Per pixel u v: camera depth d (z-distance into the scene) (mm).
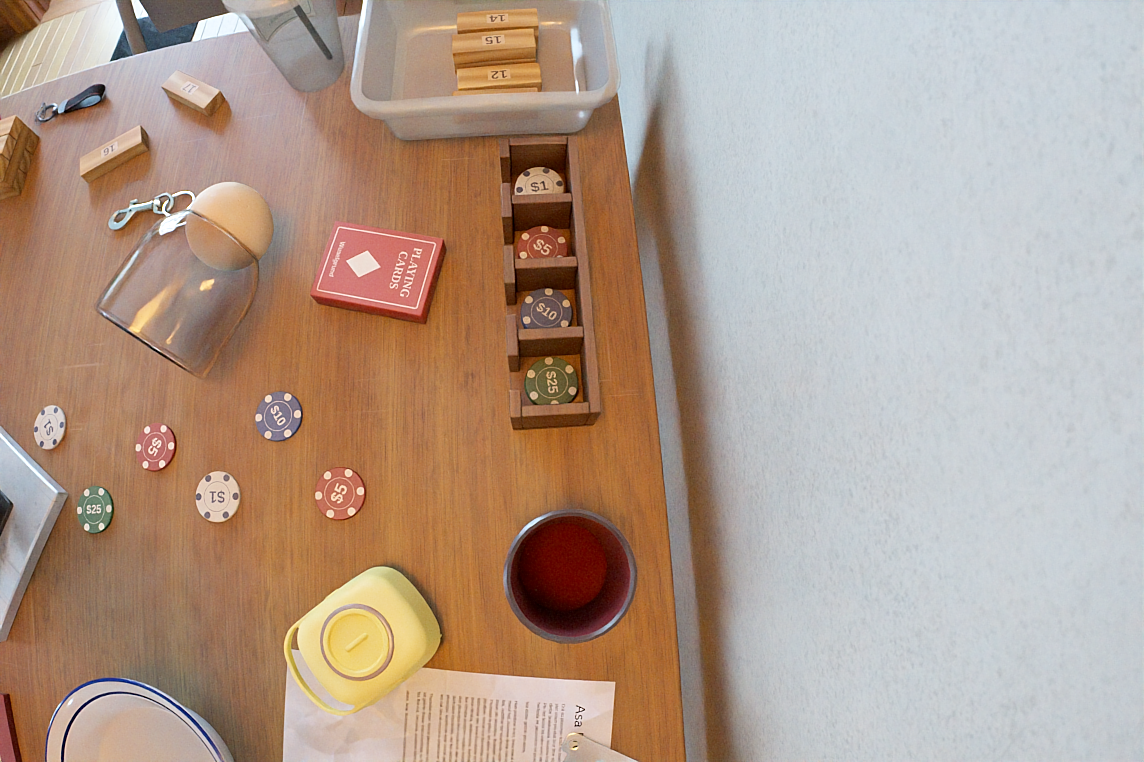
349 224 439
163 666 368
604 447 427
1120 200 99
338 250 433
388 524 405
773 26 269
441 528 407
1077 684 112
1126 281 101
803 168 261
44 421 402
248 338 432
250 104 487
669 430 568
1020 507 140
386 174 473
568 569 399
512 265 404
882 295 208
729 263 374
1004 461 147
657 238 568
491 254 459
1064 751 111
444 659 385
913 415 193
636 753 375
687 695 526
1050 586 126
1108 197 103
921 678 183
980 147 145
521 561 399
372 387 429
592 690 384
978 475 159
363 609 338
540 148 435
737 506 384
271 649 378
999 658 144
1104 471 110
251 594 387
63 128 476
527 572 397
